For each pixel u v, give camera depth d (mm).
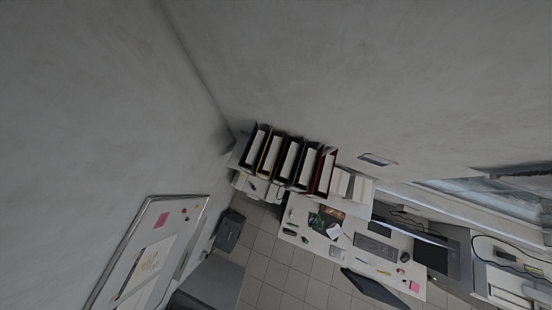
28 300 369
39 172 315
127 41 385
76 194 390
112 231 526
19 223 313
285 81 520
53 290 413
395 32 293
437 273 1405
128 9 365
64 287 438
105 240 512
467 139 461
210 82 704
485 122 391
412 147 593
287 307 1945
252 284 2026
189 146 794
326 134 747
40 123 295
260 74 534
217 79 660
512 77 290
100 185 438
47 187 334
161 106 547
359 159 859
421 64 326
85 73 332
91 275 506
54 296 421
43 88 285
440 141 510
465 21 247
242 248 2158
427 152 587
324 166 792
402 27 282
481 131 419
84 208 419
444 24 259
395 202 1437
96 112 373
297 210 1619
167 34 478
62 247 400
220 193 1625
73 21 292
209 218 1548
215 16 399
